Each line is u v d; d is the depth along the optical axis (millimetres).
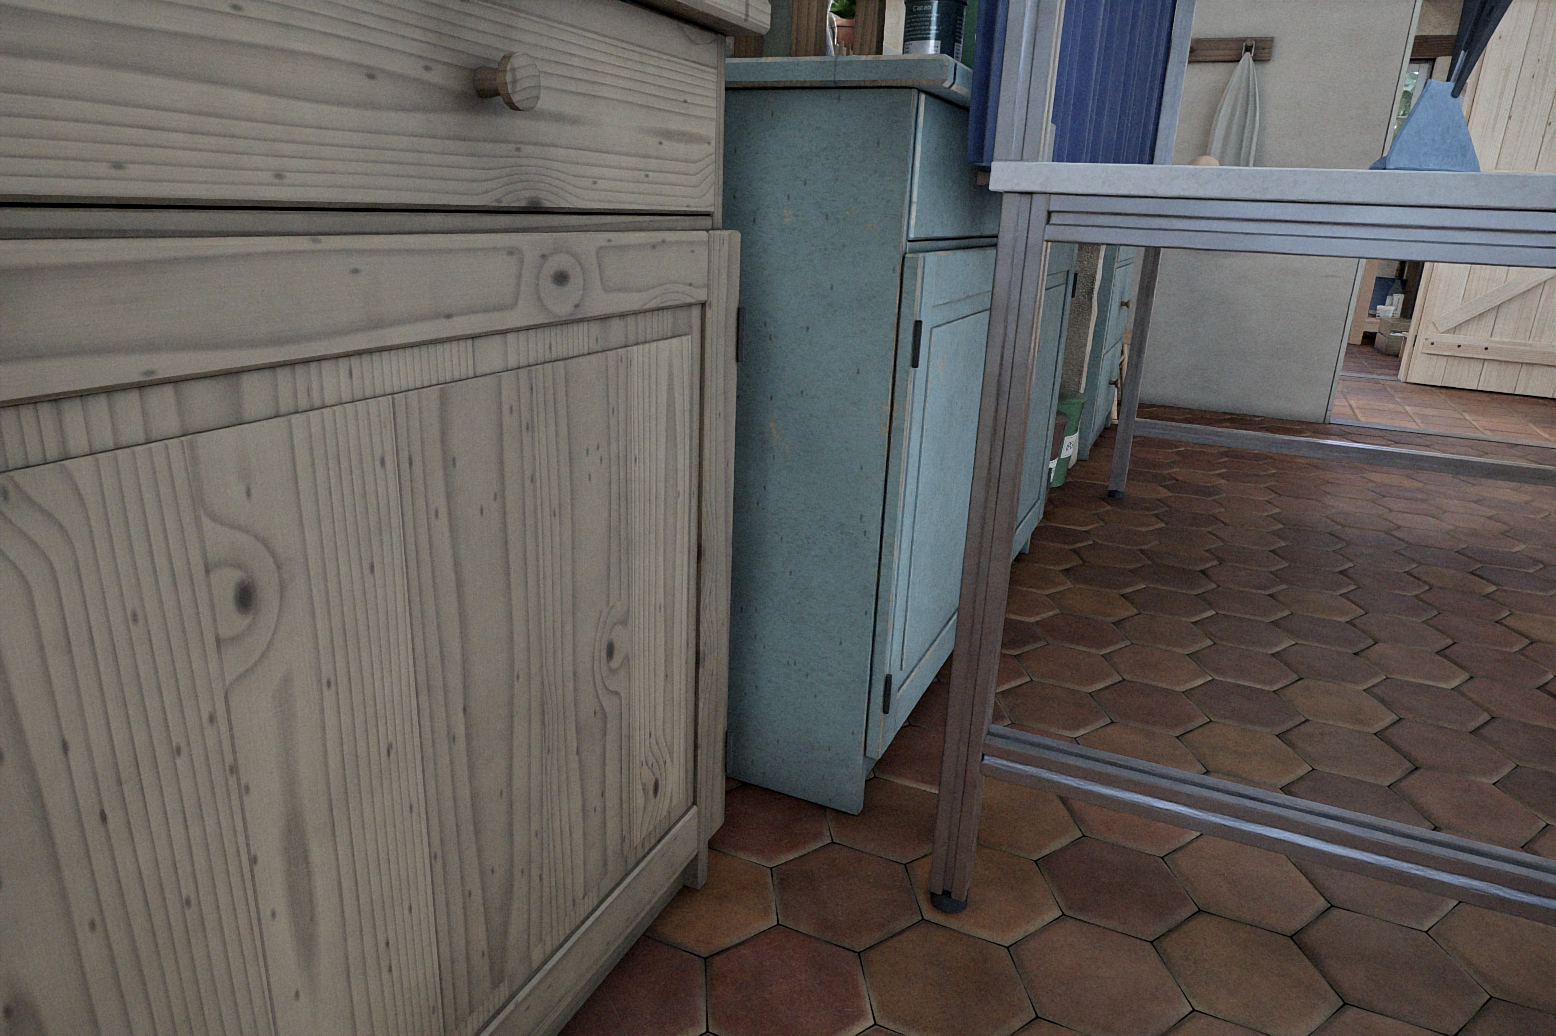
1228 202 777
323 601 515
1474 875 835
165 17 407
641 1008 924
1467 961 1030
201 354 428
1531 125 4401
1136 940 1040
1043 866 1155
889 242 1019
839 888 1099
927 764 1353
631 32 703
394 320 524
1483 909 1110
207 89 428
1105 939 1039
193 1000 482
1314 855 887
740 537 1192
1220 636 1812
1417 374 4855
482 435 607
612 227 728
